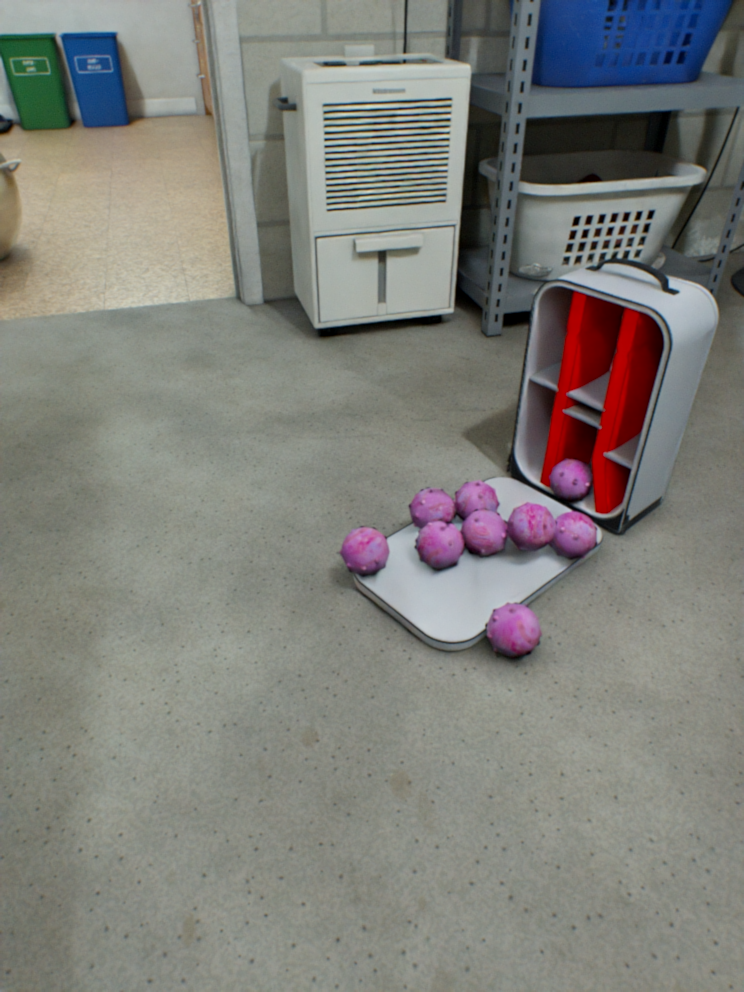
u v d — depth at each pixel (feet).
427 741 2.731
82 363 5.401
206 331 5.877
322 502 3.969
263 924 2.207
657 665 3.027
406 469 4.230
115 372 5.276
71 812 2.504
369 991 2.061
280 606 3.317
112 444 4.467
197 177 10.343
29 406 4.865
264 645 3.125
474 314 6.150
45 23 13.437
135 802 2.534
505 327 5.922
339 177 5.108
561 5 4.697
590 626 3.209
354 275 5.410
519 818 2.481
